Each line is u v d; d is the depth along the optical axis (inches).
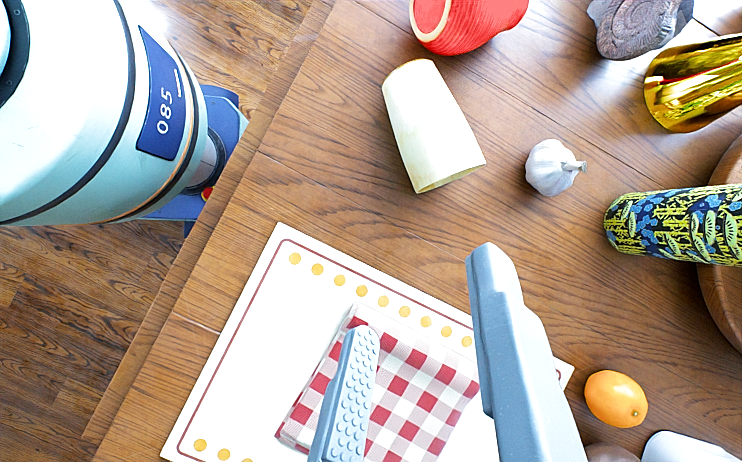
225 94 37.56
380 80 14.27
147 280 42.10
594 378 14.92
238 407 14.00
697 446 16.22
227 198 15.13
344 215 14.33
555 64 14.99
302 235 14.00
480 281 4.03
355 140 14.26
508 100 14.84
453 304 14.94
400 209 14.56
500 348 3.18
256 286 13.89
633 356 15.89
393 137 14.41
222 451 14.01
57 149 11.34
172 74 16.82
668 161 15.70
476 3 11.09
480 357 3.33
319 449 4.56
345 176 14.27
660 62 15.03
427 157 11.78
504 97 14.82
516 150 14.96
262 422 14.12
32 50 11.13
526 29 14.80
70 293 41.28
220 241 13.88
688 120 14.87
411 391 14.53
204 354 13.98
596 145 15.32
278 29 42.51
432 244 14.78
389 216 14.52
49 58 11.19
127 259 41.78
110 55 12.10
